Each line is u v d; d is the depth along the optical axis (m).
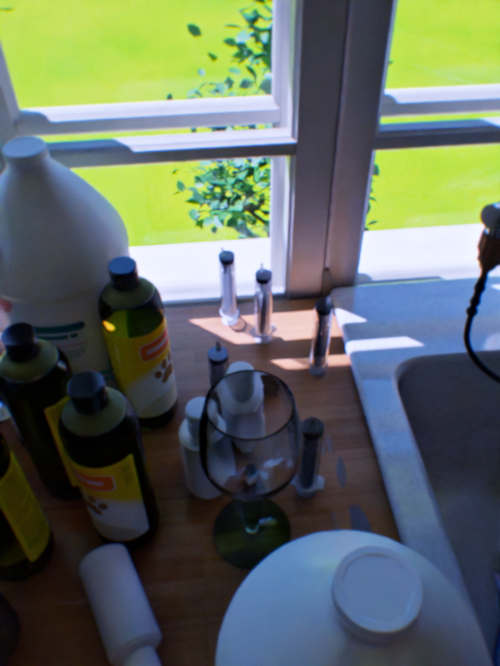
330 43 0.605
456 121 0.697
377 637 0.254
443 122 0.696
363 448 0.662
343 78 0.631
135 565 0.571
